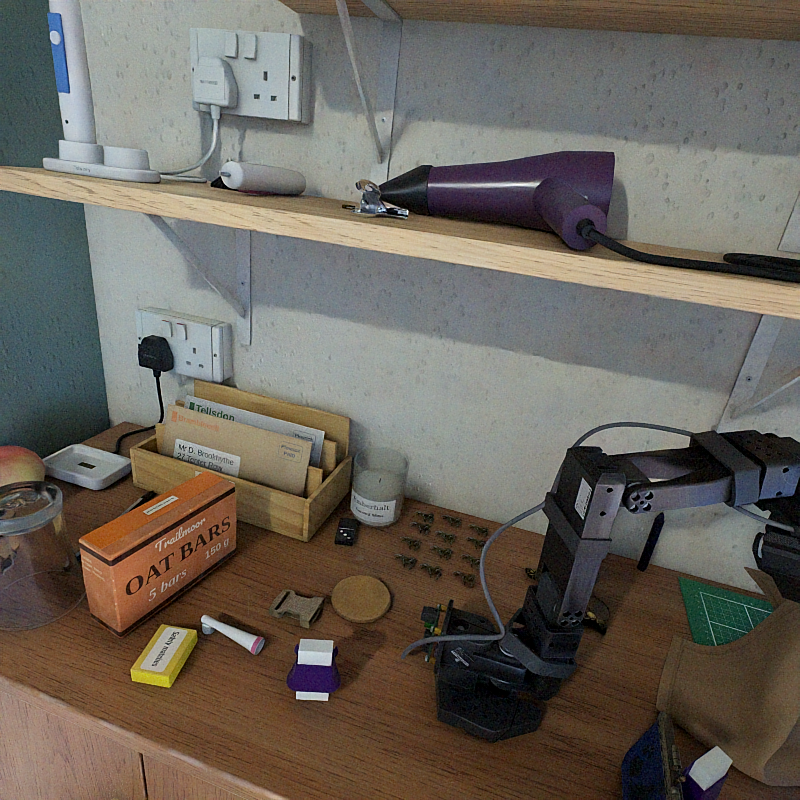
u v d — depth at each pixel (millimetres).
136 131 709
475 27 554
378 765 416
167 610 531
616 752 449
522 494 733
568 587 401
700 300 352
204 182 642
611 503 372
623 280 362
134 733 417
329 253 691
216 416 730
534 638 442
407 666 503
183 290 777
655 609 615
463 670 465
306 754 417
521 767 428
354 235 406
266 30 616
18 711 472
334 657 458
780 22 443
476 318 664
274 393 795
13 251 690
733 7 424
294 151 657
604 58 532
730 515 659
